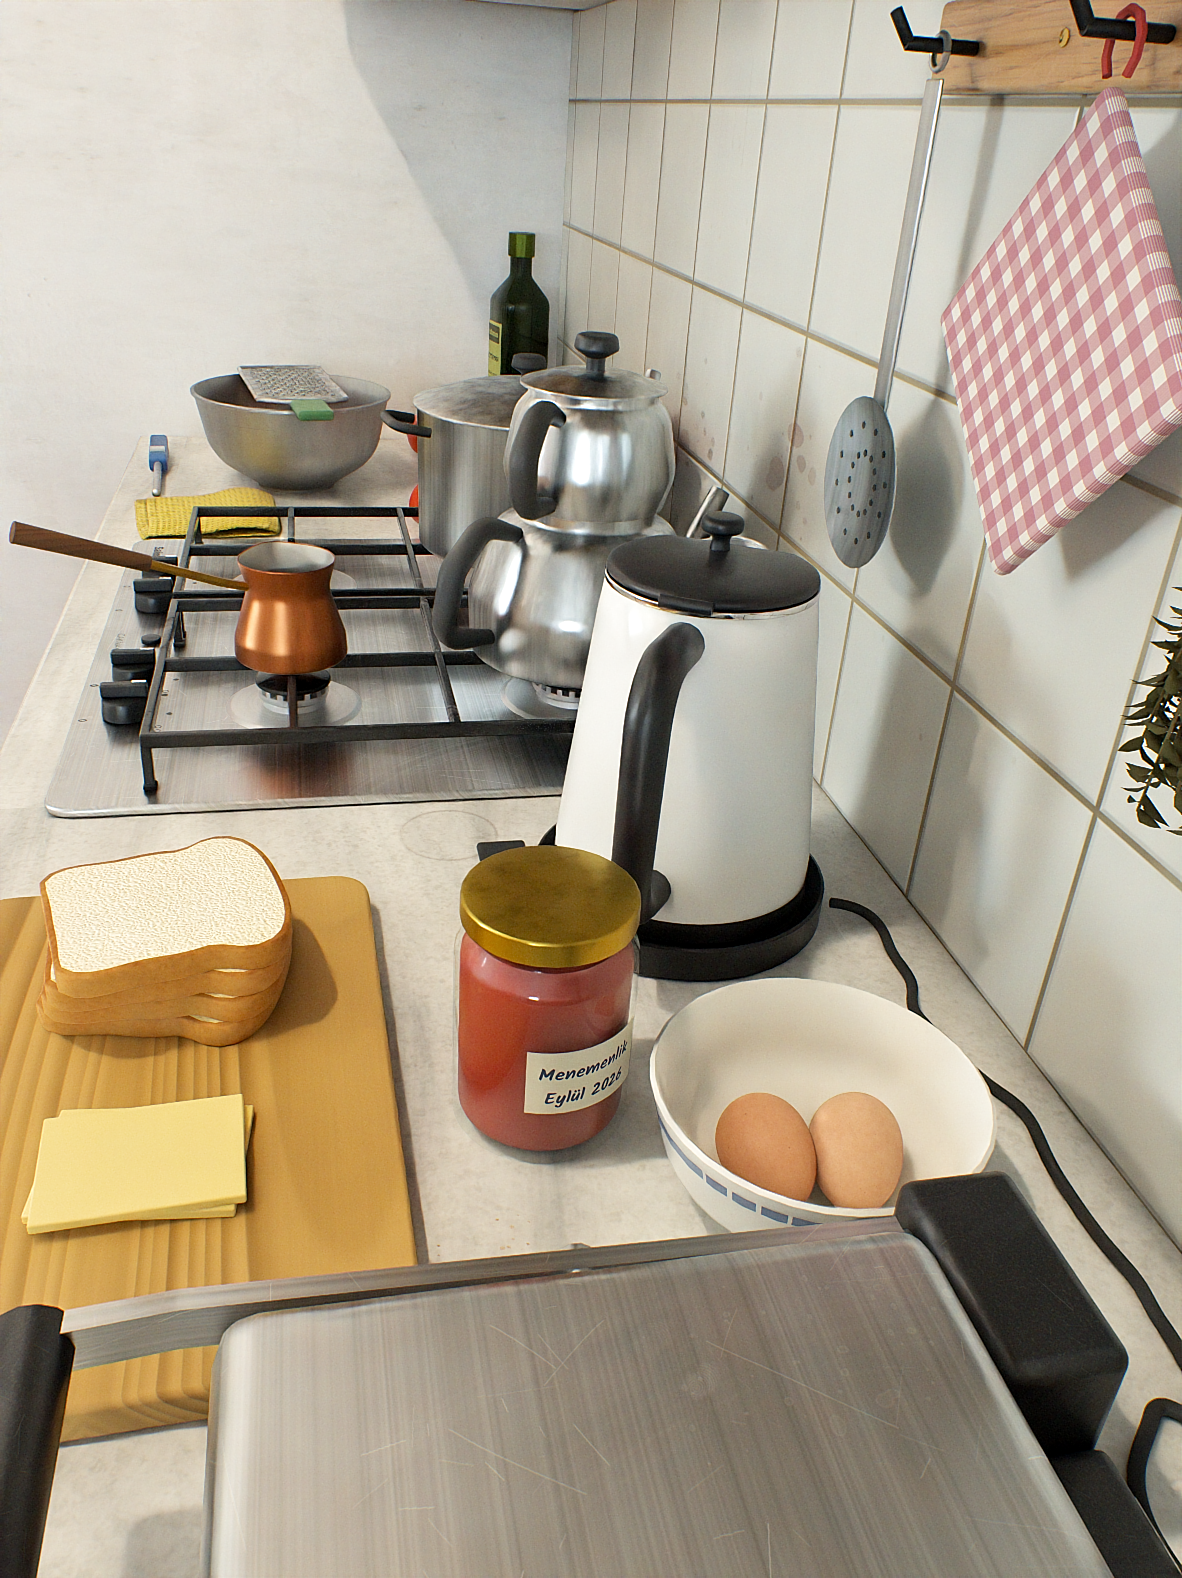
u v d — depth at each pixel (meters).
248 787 0.856
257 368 1.611
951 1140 0.554
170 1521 0.421
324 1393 0.349
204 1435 0.449
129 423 1.731
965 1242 0.431
